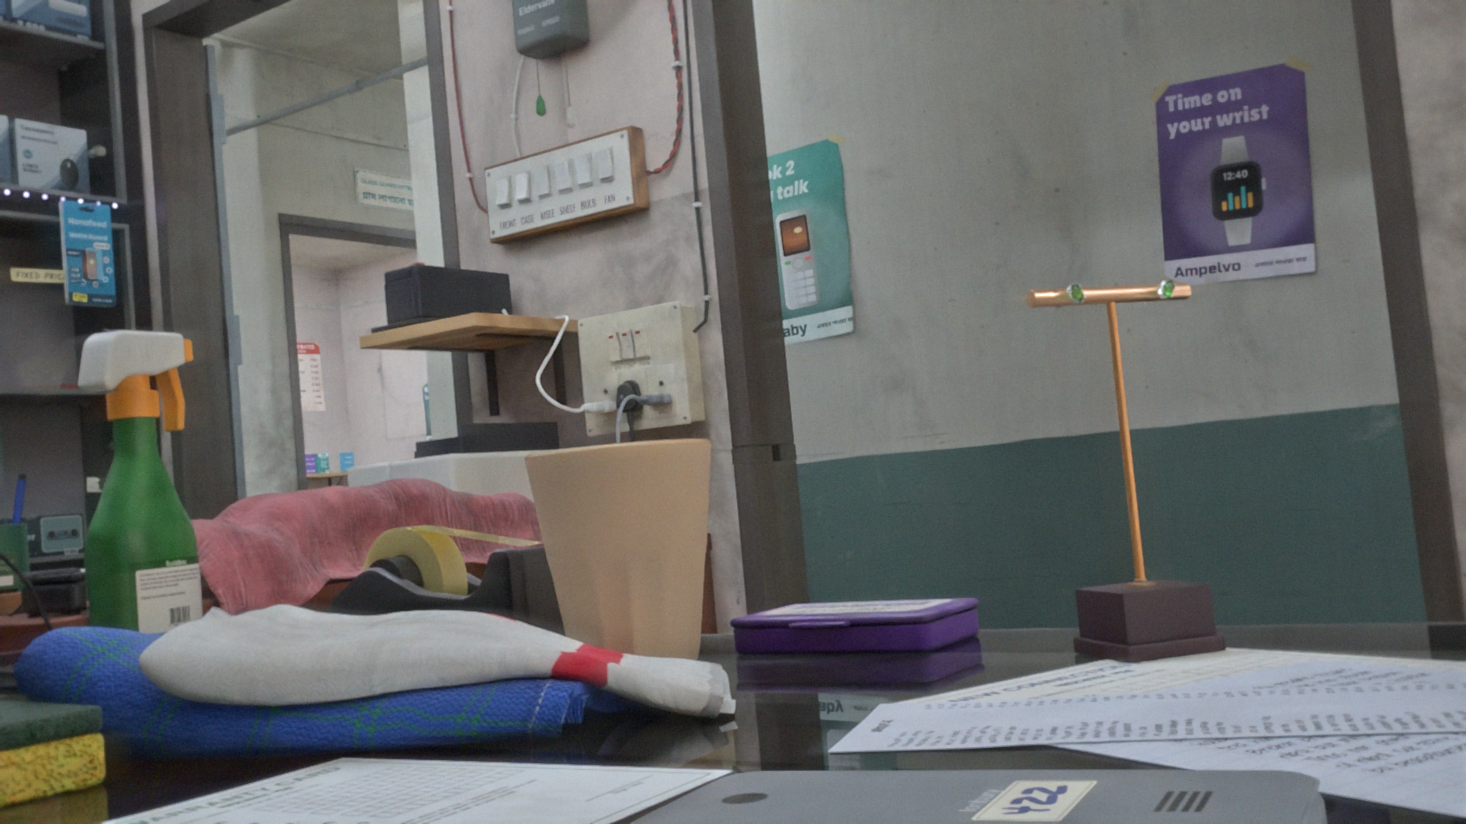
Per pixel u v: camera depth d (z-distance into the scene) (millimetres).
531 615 729
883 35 2865
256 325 4418
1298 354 2397
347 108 4824
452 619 549
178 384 992
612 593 588
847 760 376
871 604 639
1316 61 2380
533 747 441
